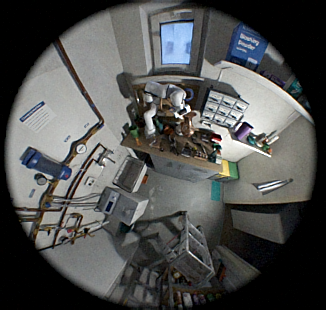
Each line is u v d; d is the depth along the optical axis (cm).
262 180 45.0
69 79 15.5
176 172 101.8
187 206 109.1
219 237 68.3
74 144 32.9
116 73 41.3
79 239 27.2
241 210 69.3
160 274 40.8
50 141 18.1
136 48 27.6
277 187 25.3
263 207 43.8
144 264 52.9
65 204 26.2
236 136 54.1
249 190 59.3
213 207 101.3
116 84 47.7
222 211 93.8
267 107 25.5
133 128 81.8
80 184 40.1
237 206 91.6
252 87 24.0
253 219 43.3
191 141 76.9
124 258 33.1
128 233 76.0
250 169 67.4
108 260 24.3
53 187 18.2
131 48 27.5
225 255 36.5
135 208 64.7
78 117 30.7
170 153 69.7
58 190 23.1
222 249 48.9
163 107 73.2
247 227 46.6
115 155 78.3
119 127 74.0
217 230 76.6
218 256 40.1
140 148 75.1
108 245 40.3
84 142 35.8
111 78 40.2
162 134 84.9
